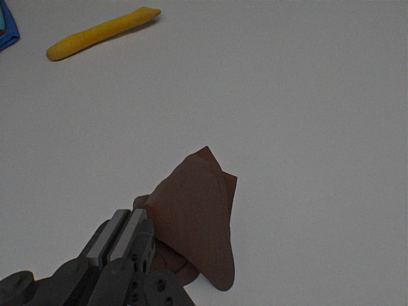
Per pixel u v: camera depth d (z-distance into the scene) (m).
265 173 0.368
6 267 0.367
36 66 0.496
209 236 0.228
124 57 0.477
